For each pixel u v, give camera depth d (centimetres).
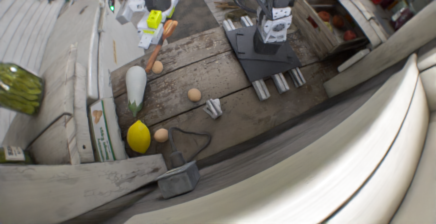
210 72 49.8
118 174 20.0
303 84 49.1
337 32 55.5
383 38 18.0
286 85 45.6
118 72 50.2
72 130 13.5
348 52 53.8
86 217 16.8
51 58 47.7
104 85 54.3
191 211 10.0
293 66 46.7
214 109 44.8
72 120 14.0
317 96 48.1
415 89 6.5
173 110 46.7
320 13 51.1
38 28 41.9
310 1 48.2
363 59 27.4
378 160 5.1
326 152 6.5
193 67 50.2
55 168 8.6
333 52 46.3
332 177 5.1
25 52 32.8
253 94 48.0
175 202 18.2
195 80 49.1
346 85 37.5
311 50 52.8
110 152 36.5
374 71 24.9
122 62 79.7
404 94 6.1
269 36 39.4
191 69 50.1
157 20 22.5
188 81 49.0
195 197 17.8
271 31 34.9
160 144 44.2
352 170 5.1
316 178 5.2
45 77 14.3
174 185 21.2
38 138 11.8
